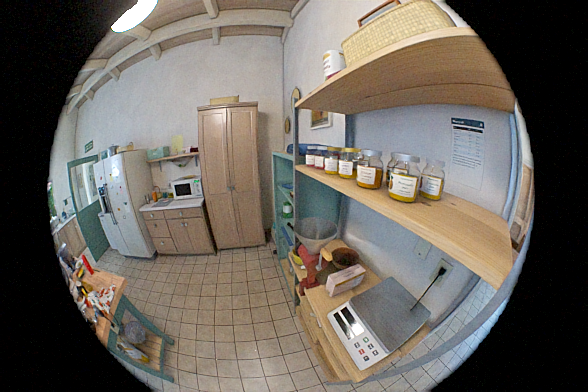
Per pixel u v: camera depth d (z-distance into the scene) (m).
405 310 0.327
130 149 1.326
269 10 1.080
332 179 0.466
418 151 0.440
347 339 0.326
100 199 0.980
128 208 1.247
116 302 0.237
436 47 0.071
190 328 0.831
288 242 1.473
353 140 0.828
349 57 0.306
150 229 1.564
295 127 0.741
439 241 0.138
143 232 1.483
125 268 1.174
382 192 0.334
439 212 0.204
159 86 1.463
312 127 1.304
